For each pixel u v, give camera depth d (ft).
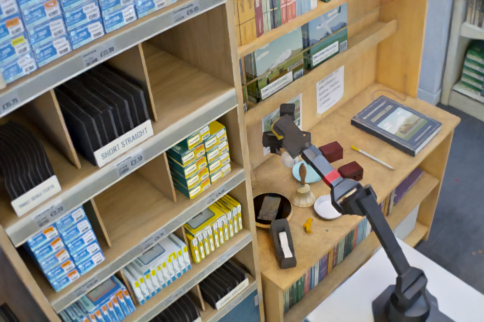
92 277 3.170
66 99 2.892
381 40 6.308
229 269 4.707
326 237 5.172
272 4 4.099
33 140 2.771
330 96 6.557
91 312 3.385
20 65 2.268
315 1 4.466
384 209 6.598
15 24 2.155
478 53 9.805
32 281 2.822
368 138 6.302
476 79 10.161
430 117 6.356
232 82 3.361
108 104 2.780
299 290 5.760
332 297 4.901
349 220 5.316
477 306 4.592
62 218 2.853
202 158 3.514
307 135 5.129
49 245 2.864
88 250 3.114
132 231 3.435
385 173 5.803
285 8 4.218
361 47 6.030
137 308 3.782
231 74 3.322
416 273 4.373
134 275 3.649
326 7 4.515
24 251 3.350
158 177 3.599
